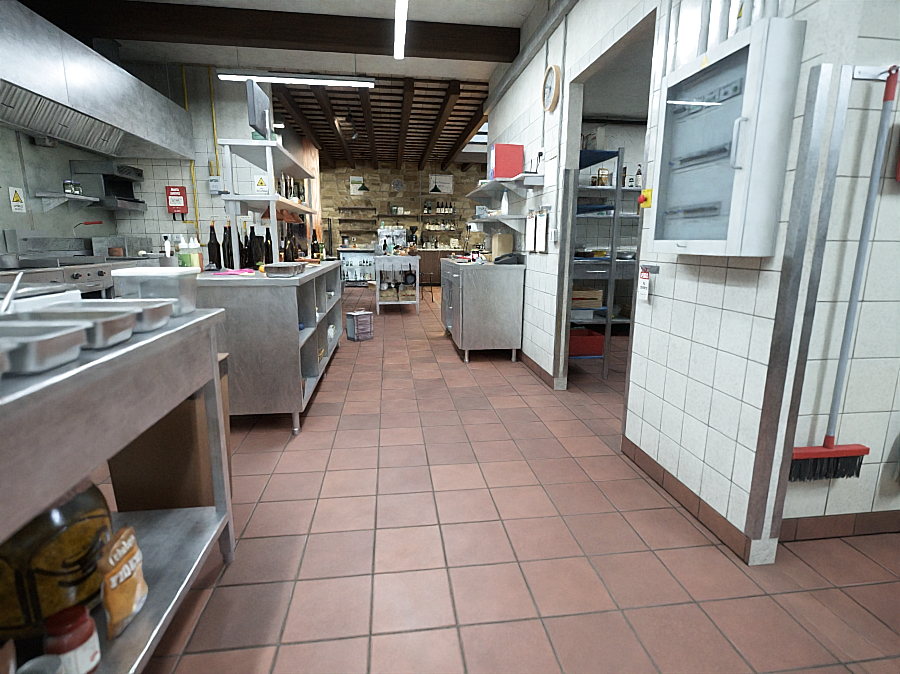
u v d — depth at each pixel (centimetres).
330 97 630.9
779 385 150.1
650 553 168.7
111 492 206.4
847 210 152.9
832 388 165.4
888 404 169.9
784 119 140.9
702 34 174.0
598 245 599.1
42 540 101.7
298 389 262.7
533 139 391.6
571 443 260.4
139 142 527.3
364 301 863.5
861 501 176.9
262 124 279.7
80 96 337.9
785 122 141.1
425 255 1140.1
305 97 626.8
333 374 391.1
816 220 140.9
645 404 226.7
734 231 147.8
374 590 149.7
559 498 204.4
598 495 207.1
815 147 136.2
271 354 257.0
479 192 498.5
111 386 94.2
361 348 486.4
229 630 134.0
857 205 153.0
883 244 157.0
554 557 166.2
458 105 656.6
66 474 80.7
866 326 162.3
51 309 104.7
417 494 206.7
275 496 204.2
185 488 166.7
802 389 151.6
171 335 114.0
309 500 201.4
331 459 239.1
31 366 75.3
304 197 907.1
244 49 475.3
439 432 274.0
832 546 173.3
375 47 409.8
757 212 145.5
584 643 130.6
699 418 187.1
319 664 123.5
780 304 147.1
